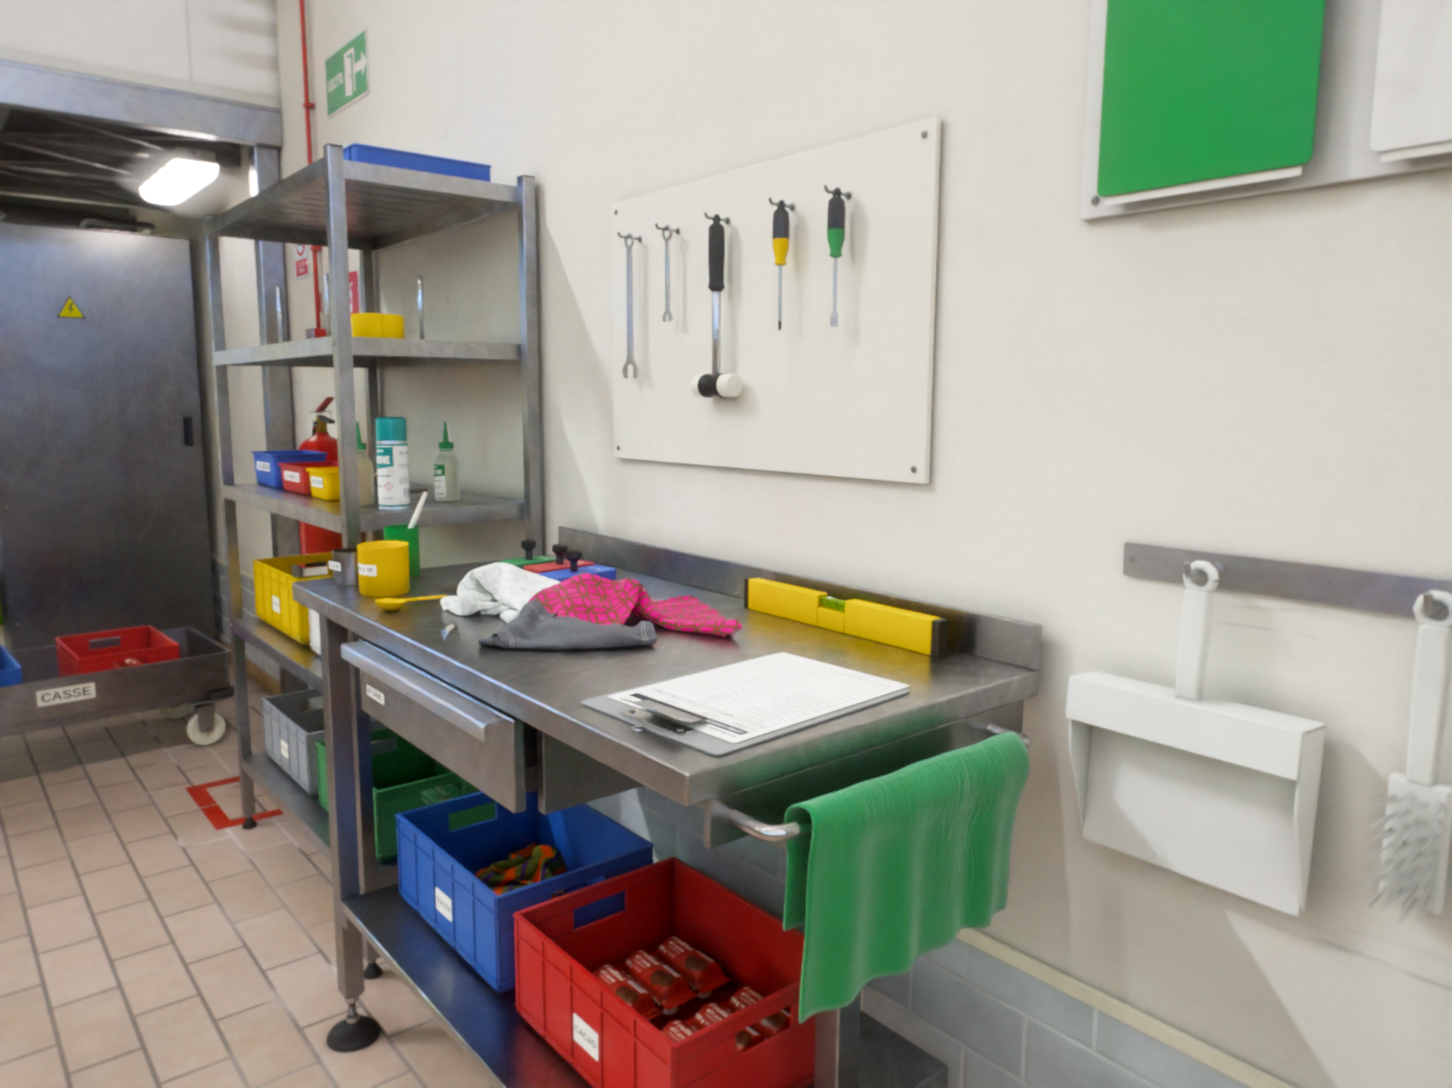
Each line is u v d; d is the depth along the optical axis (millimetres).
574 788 1240
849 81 1483
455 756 1335
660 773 962
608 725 1061
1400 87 924
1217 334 1105
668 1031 1397
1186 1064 1200
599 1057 1341
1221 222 1091
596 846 1882
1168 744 1100
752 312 1671
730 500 1780
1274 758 1015
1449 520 953
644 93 1872
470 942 1648
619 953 1640
